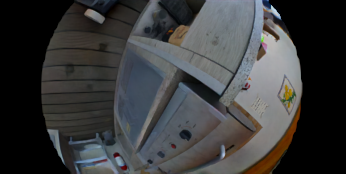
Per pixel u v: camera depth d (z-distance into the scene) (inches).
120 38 21.30
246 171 10.87
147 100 15.19
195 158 12.28
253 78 19.87
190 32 9.10
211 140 10.56
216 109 8.60
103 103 30.23
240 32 5.13
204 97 10.59
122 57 25.58
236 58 6.08
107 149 37.31
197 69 8.87
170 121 12.56
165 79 10.46
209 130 9.10
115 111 34.77
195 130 10.22
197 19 8.17
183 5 19.73
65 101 11.50
